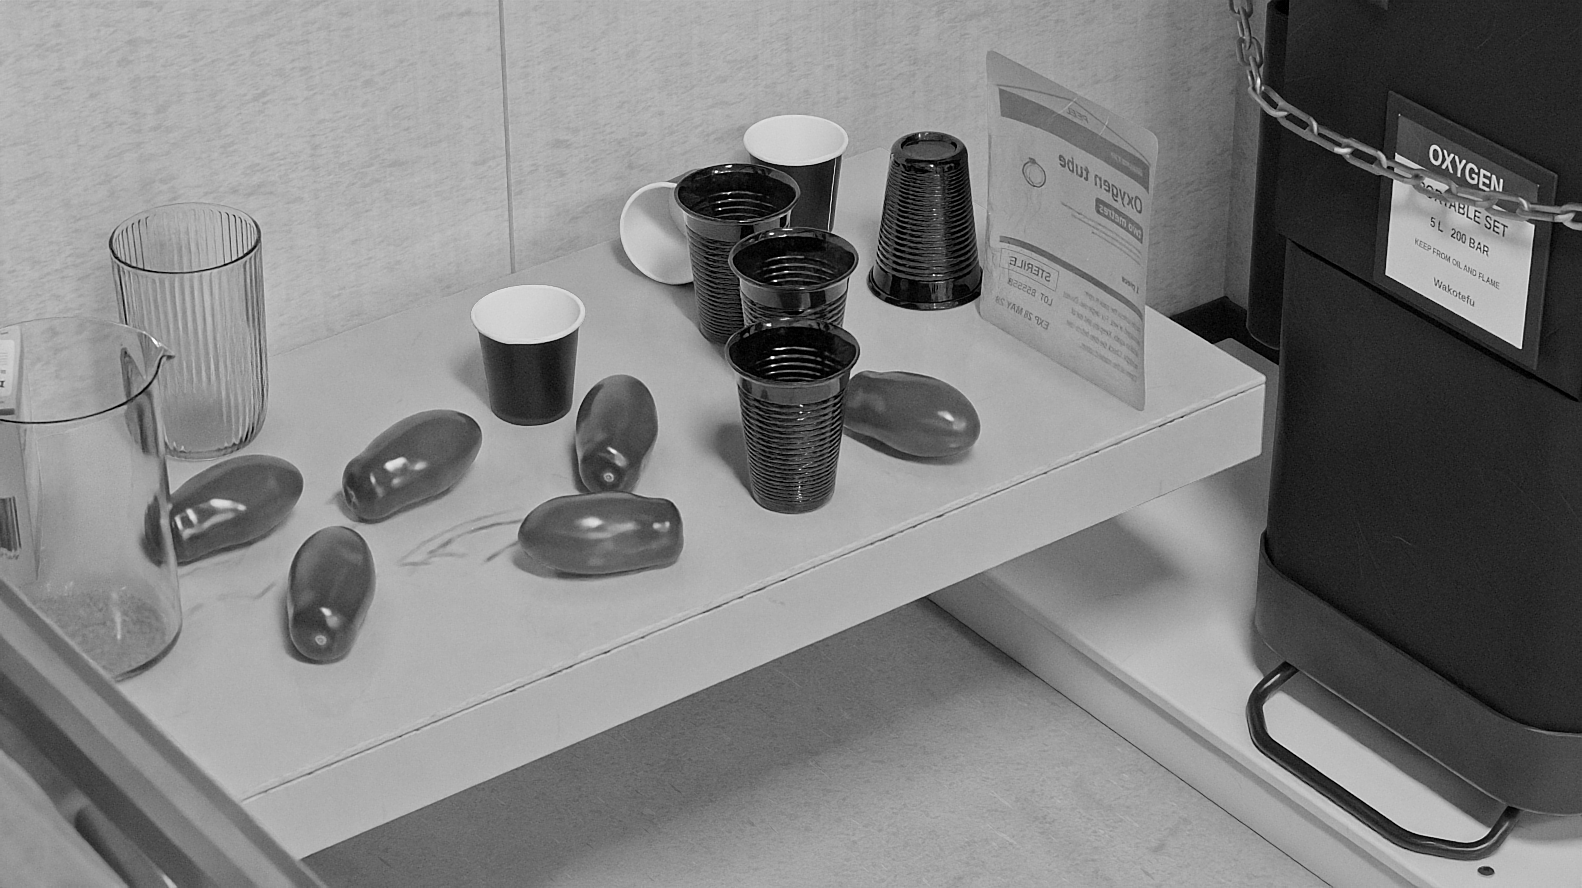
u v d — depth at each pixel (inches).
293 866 49.37
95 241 83.03
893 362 86.42
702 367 86.26
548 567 79.39
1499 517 82.34
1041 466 82.68
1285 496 88.13
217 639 77.21
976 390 85.37
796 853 89.69
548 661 76.52
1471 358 81.51
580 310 83.73
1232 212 104.58
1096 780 92.06
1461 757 85.72
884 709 94.56
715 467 82.67
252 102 83.98
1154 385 85.53
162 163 83.23
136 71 81.85
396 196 87.42
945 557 81.98
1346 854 87.65
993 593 96.07
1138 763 92.63
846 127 94.90
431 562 79.56
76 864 49.01
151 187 83.32
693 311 88.40
